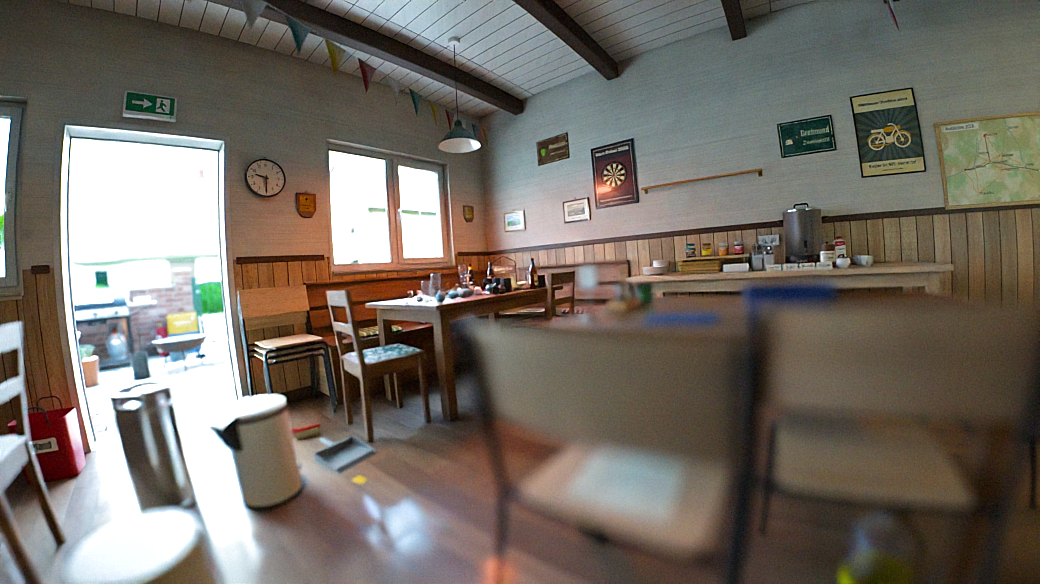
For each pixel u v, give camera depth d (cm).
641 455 49.6
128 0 153.1
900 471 52.8
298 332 264.5
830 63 211.2
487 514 123.6
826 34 209.2
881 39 186.1
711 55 265.3
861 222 212.1
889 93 189.1
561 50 295.7
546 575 92.5
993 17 134.7
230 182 227.2
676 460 46.7
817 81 219.1
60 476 118.7
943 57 162.2
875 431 69.0
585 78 341.0
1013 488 33.8
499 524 72.4
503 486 73.1
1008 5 126.1
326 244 285.4
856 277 175.3
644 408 47.5
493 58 303.1
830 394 52.4
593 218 349.3
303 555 99.8
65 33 137.1
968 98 156.6
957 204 169.7
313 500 131.8
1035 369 32.0
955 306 38.1
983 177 157.0
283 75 254.0
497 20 249.6
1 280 124.8
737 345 38.5
